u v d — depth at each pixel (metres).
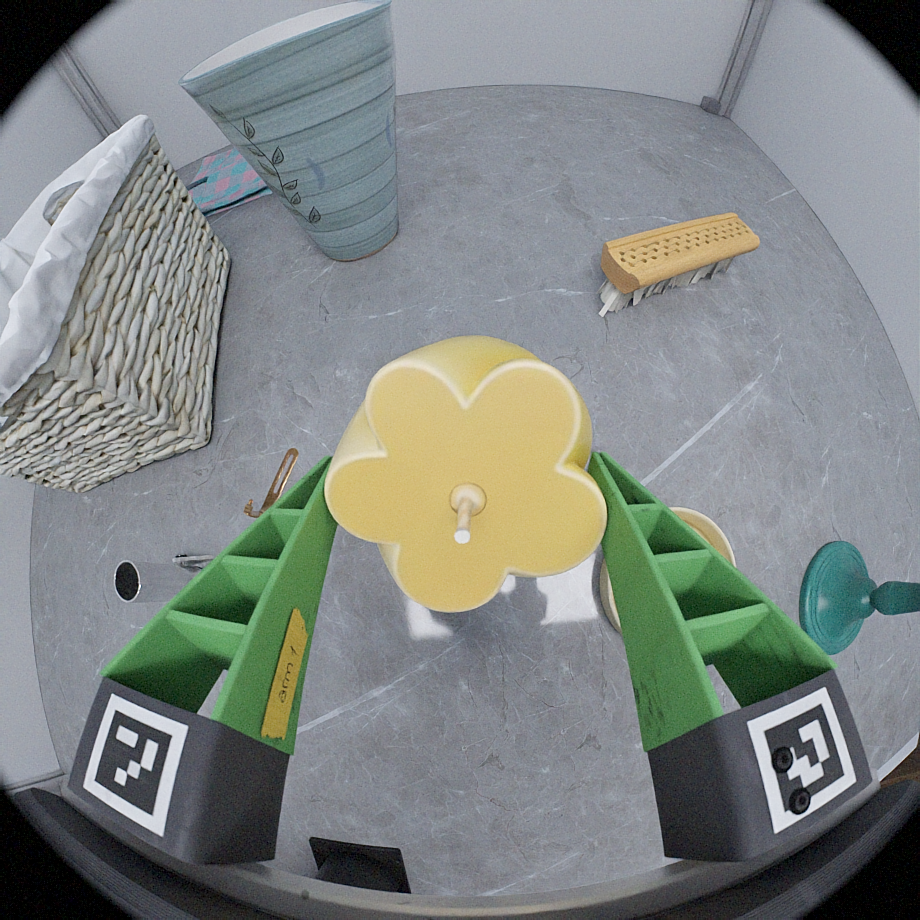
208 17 0.211
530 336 0.293
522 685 0.221
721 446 0.258
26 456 0.172
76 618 0.241
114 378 0.167
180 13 0.179
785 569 0.226
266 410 0.289
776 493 0.243
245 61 0.106
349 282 0.322
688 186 0.350
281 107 0.148
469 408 0.075
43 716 0.196
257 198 0.386
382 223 0.297
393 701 0.222
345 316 0.310
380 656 0.231
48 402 0.137
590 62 0.394
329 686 0.226
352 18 0.110
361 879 0.148
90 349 0.147
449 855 0.180
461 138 0.390
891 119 0.126
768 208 0.342
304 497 0.086
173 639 0.051
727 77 0.352
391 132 0.221
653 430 0.265
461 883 0.169
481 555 0.086
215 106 0.134
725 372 0.275
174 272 0.235
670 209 0.336
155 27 0.179
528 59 0.398
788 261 0.313
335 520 0.091
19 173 0.166
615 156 0.369
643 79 0.410
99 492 0.280
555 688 0.219
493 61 0.403
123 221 0.164
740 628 0.051
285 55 0.113
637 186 0.348
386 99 0.187
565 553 0.085
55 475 0.223
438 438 0.078
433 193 0.354
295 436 0.281
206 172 0.431
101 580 0.253
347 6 0.149
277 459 0.276
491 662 0.227
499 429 0.077
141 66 0.232
